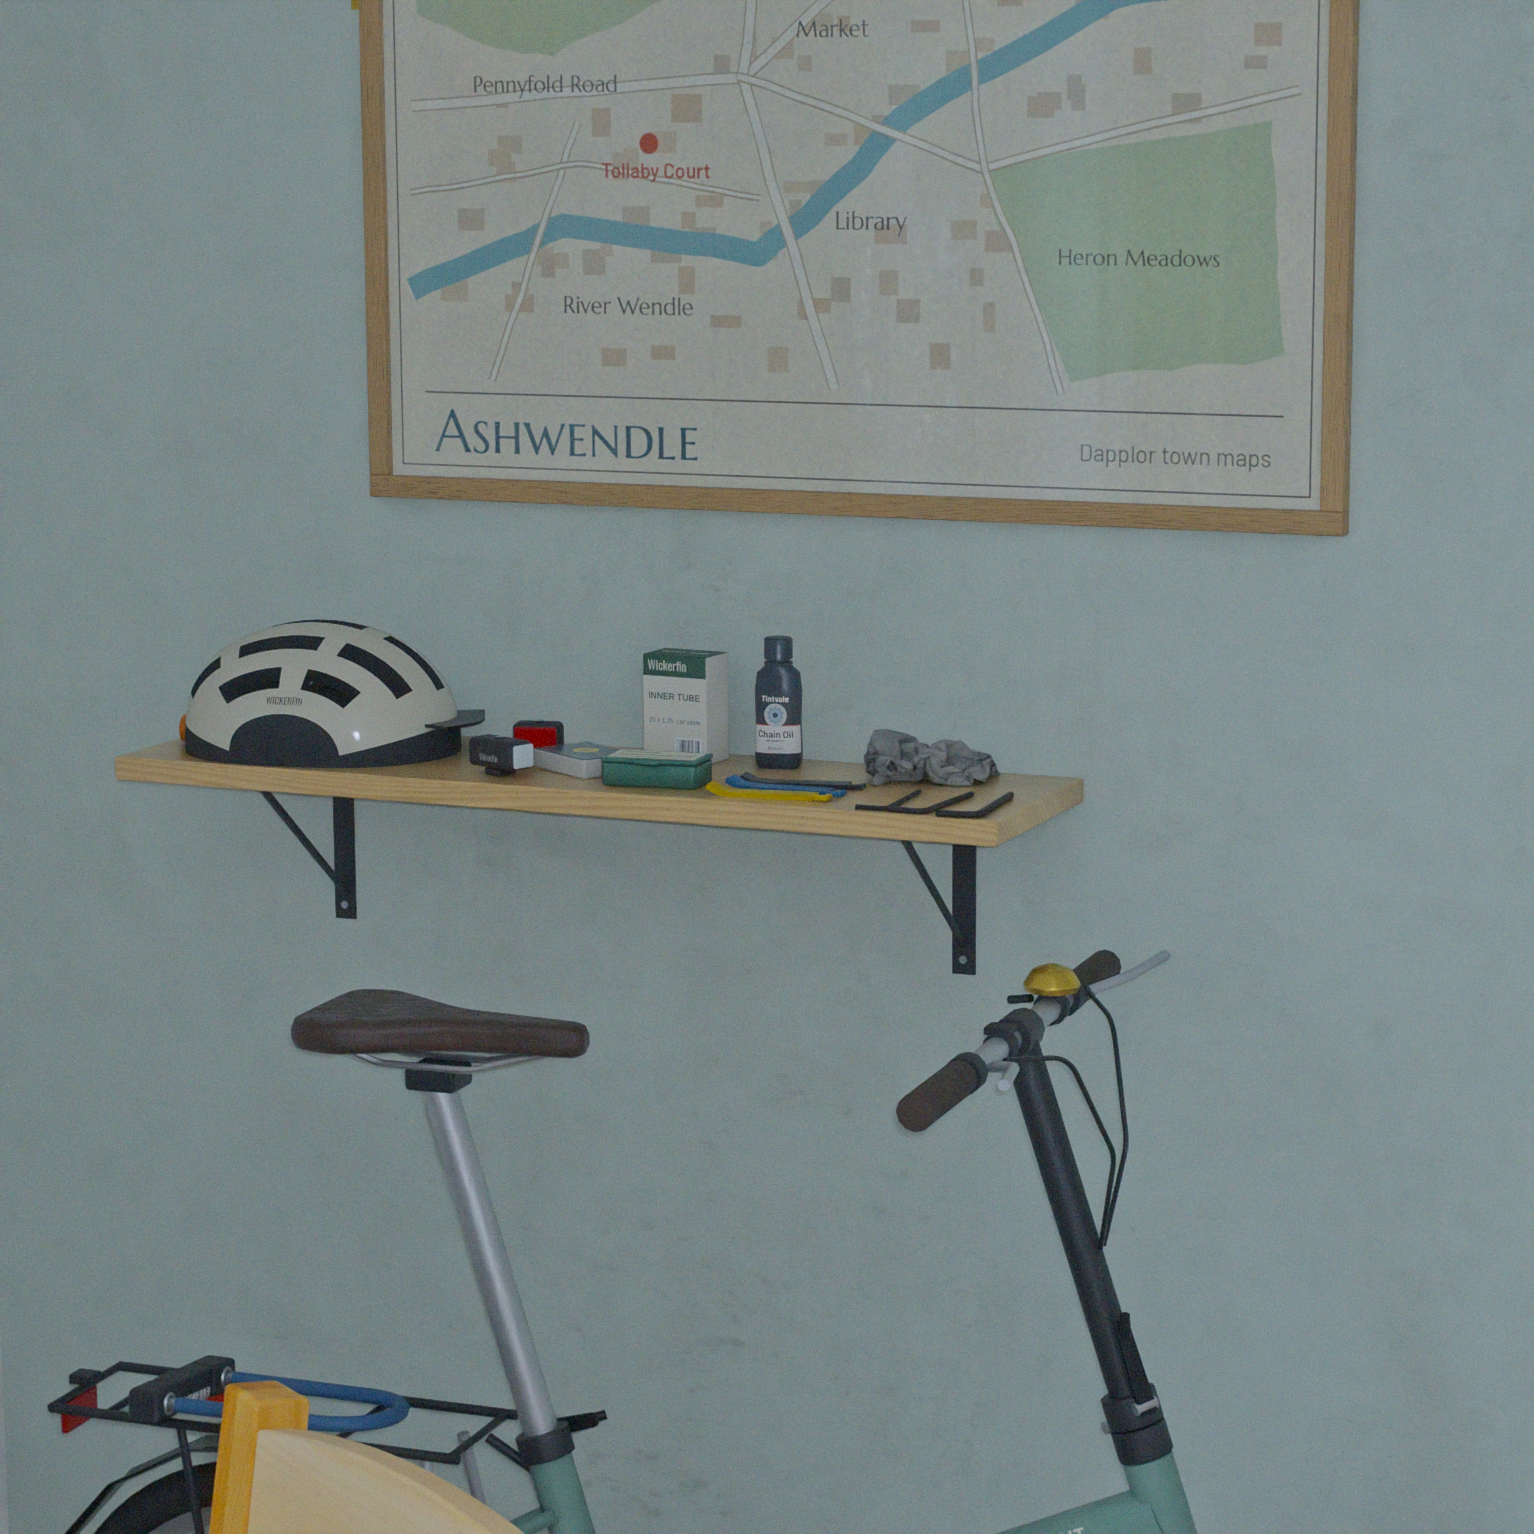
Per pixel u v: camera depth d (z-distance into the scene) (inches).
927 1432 150.74
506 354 150.07
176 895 160.72
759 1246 152.41
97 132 156.38
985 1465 149.97
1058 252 140.47
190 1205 162.92
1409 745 138.66
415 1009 140.99
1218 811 141.93
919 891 147.23
